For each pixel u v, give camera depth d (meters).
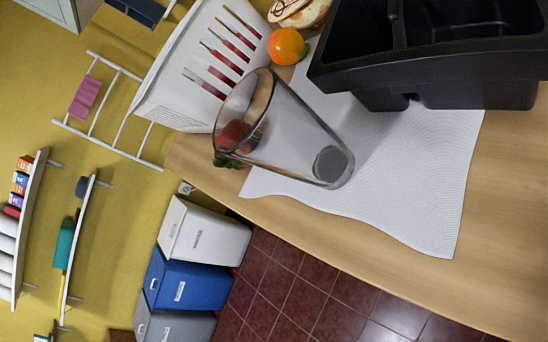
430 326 0.738
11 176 0.962
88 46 1.187
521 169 0.143
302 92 0.415
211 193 0.517
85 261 1.317
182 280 1.438
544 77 0.093
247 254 1.721
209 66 0.871
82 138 1.264
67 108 1.174
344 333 0.988
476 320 0.129
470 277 0.148
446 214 0.185
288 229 0.320
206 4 0.417
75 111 1.139
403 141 0.245
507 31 0.173
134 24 1.085
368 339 0.895
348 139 0.304
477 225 0.160
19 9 0.803
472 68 0.128
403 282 0.190
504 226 0.142
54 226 1.173
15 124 0.953
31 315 1.004
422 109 0.239
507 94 0.143
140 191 1.553
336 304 1.091
